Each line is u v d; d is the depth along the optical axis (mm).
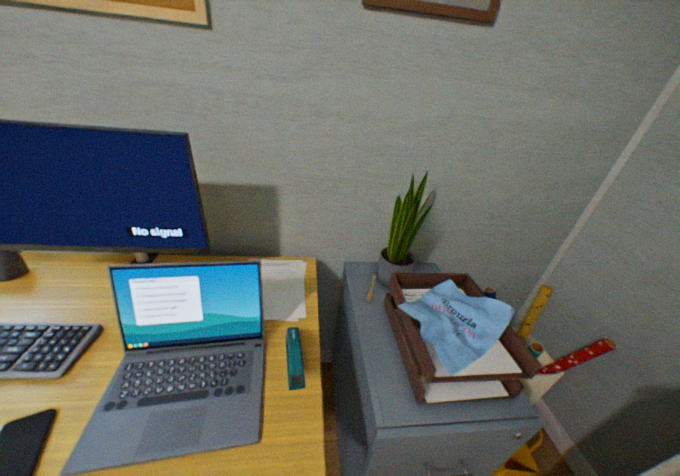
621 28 743
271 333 701
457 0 669
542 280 1273
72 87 696
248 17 654
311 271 937
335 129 814
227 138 799
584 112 859
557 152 925
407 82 764
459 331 690
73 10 618
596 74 801
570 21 723
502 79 784
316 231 1004
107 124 749
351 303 894
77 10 618
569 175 979
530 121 858
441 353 602
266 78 726
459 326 704
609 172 989
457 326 703
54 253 896
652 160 896
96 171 588
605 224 1031
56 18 622
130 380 556
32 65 664
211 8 639
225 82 722
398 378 667
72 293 755
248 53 693
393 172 907
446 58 741
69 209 628
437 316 675
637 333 925
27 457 439
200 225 683
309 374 614
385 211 986
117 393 532
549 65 776
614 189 1004
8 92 688
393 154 874
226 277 606
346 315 986
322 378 1363
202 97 736
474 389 647
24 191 596
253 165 849
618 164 974
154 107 737
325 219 980
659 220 875
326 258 1078
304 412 544
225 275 604
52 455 451
